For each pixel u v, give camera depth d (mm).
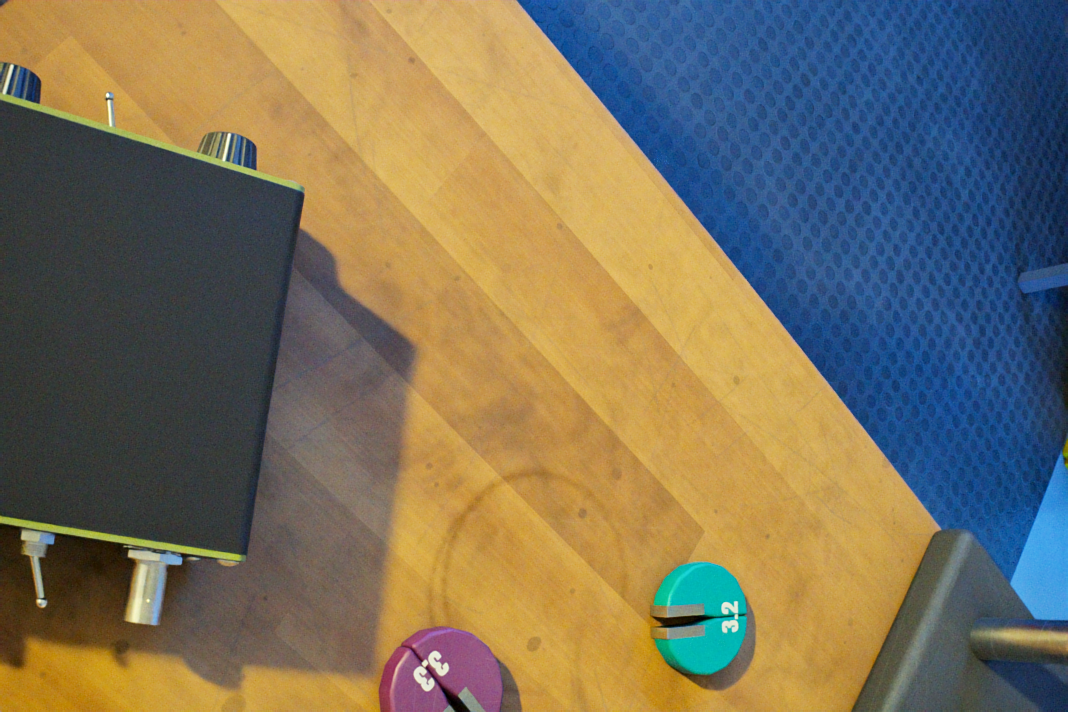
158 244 271
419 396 353
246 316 282
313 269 338
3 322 248
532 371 378
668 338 414
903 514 478
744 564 422
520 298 379
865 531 463
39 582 265
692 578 395
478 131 378
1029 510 2082
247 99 332
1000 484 2035
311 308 336
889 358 1889
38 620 281
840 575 451
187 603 304
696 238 428
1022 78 2268
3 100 253
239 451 277
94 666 288
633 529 394
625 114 1621
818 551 445
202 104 324
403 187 359
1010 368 2098
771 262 1753
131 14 315
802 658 433
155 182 272
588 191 401
